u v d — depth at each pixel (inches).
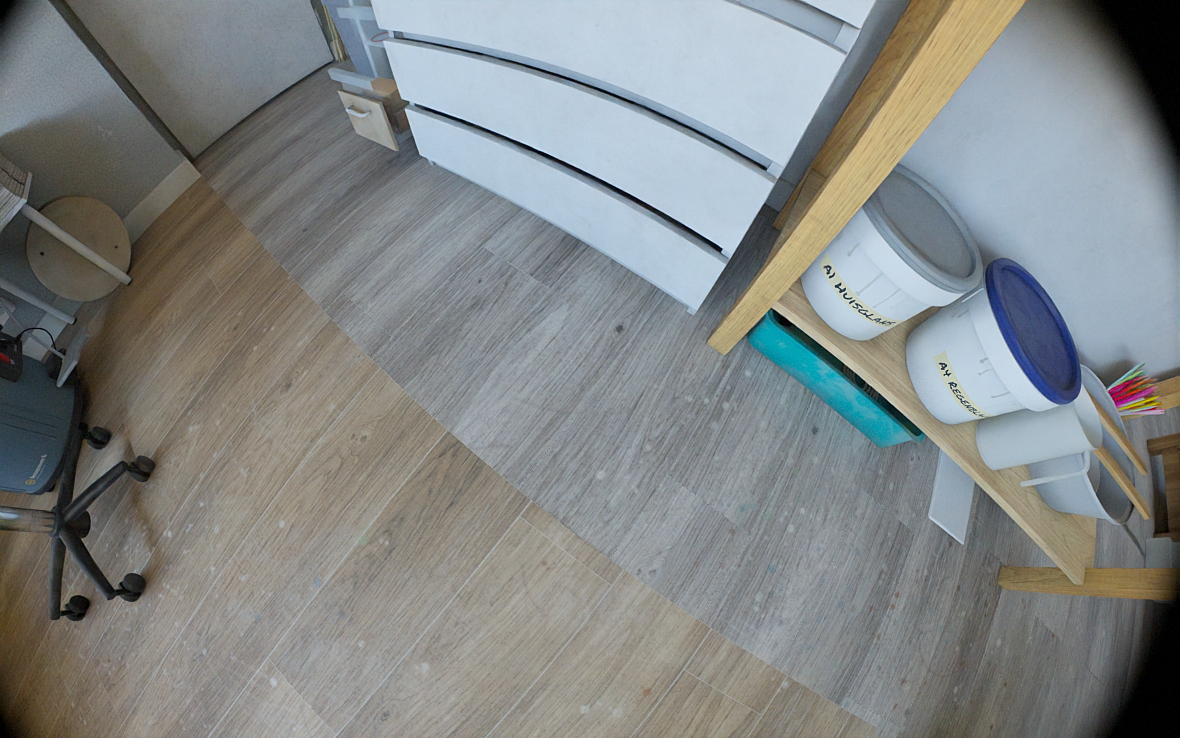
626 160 19.38
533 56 16.64
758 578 20.97
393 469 23.56
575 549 21.93
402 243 30.63
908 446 24.00
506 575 21.27
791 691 17.78
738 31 10.14
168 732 14.39
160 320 28.15
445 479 23.42
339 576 20.72
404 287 28.88
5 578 15.93
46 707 12.17
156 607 18.20
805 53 9.27
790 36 9.12
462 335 27.27
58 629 15.53
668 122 16.04
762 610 20.14
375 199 32.94
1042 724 12.78
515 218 31.54
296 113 41.42
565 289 28.76
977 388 13.20
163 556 19.84
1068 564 12.39
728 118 13.53
